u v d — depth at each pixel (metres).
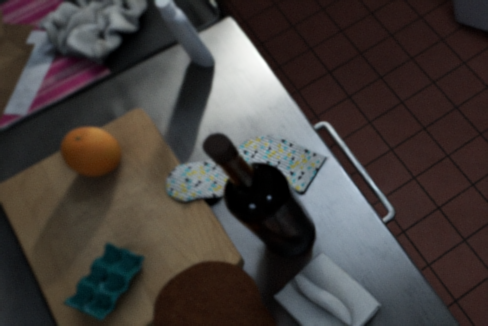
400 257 0.776
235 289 0.751
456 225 1.776
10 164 0.900
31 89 1.079
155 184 0.837
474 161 1.873
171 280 0.762
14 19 1.164
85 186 0.845
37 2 1.180
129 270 0.773
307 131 0.883
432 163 1.884
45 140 0.915
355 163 0.967
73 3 1.175
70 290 0.773
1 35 1.142
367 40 2.146
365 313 0.731
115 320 0.749
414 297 0.749
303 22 2.213
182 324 0.738
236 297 0.748
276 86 0.927
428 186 1.847
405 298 0.749
